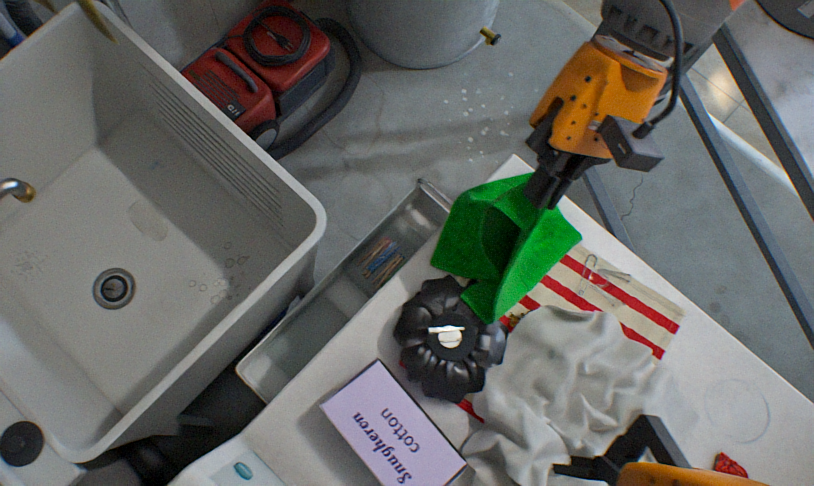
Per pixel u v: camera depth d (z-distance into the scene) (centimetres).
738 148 195.5
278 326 115.7
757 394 87.0
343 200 191.7
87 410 109.7
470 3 175.7
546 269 88.0
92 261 130.2
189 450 173.5
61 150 129.9
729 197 191.7
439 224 126.4
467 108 199.4
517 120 198.3
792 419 86.1
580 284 90.2
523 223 73.5
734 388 87.2
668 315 89.6
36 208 133.1
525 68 202.9
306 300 118.2
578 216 93.5
